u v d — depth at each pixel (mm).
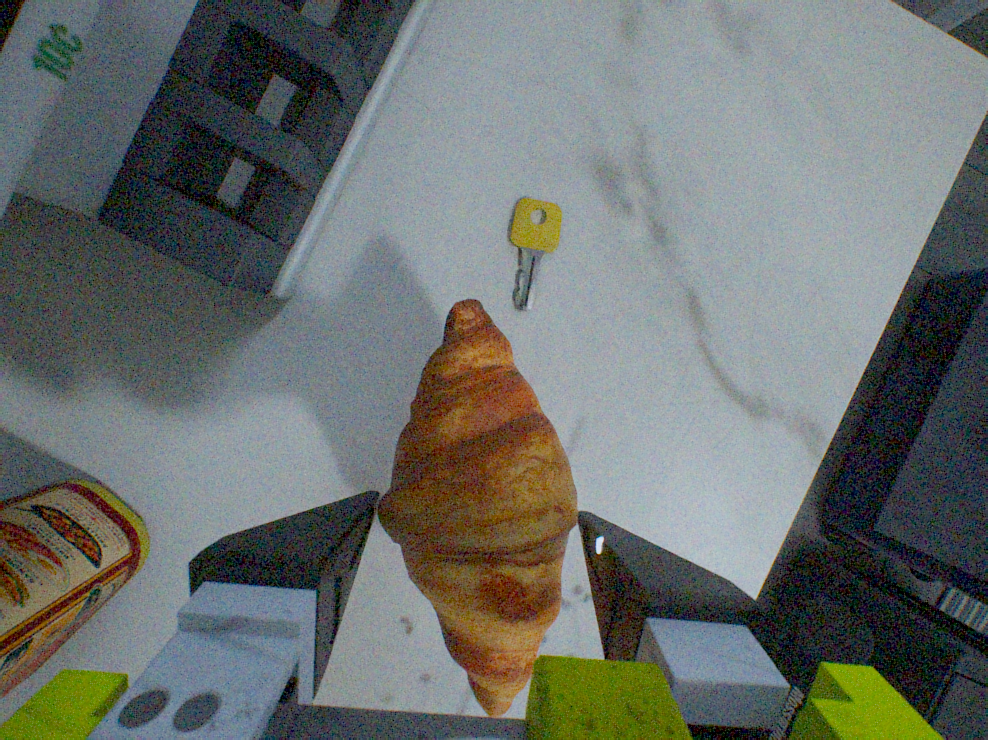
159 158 142
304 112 160
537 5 188
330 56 144
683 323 204
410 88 186
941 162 208
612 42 191
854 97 202
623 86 193
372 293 192
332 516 118
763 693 80
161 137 142
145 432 189
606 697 67
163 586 195
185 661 74
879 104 203
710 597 95
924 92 205
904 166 207
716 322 206
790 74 199
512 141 191
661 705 67
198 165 156
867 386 1191
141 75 134
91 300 183
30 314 182
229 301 187
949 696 812
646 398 206
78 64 116
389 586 203
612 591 111
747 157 200
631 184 197
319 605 91
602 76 192
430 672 209
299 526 109
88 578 159
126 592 194
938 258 1177
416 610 205
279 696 74
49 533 156
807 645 1061
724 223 202
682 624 91
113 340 185
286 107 172
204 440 191
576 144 194
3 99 62
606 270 199
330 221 188
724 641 88
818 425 214
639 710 66
